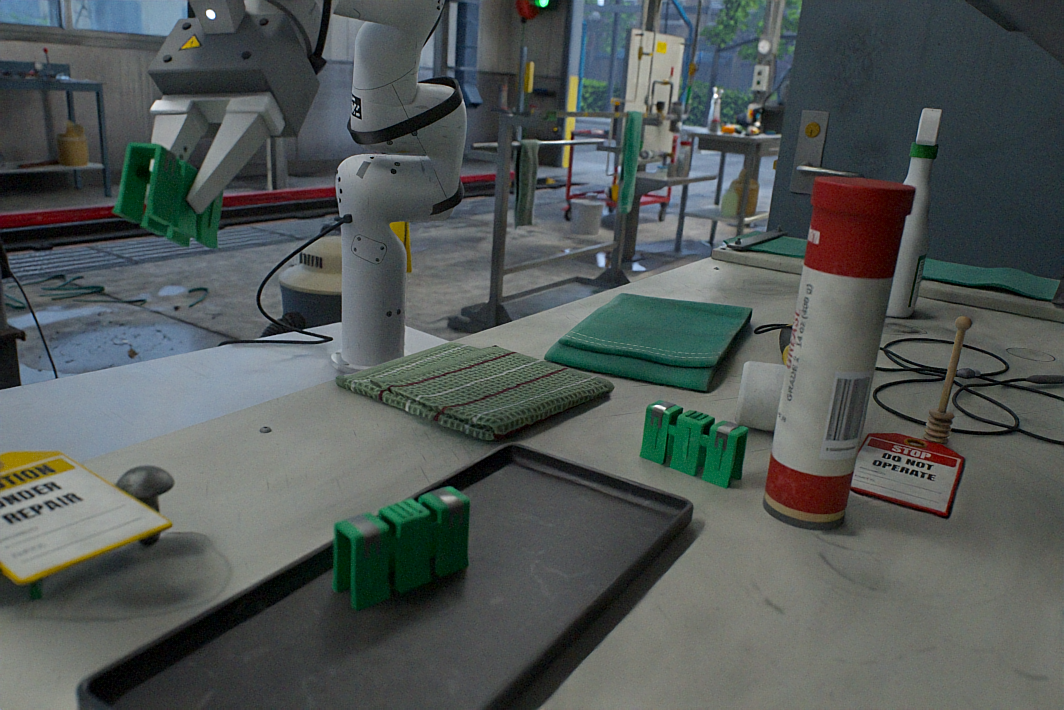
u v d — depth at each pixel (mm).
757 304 1164
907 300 1131
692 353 871
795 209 1950
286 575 456
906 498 616
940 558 544
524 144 4090
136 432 1019
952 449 718
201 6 544
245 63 532
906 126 1785
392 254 1228
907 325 1110
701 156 15675
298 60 572
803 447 555
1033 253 1709
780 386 697
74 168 6773
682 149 5579
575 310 1069
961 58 1703
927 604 493
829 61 1840
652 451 654
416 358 831
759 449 691
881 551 547
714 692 408
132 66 7626
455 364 803
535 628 440
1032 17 251
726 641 447
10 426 1011
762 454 681
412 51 1084
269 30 546
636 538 534
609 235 6903
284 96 557
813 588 501
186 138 550
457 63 9474
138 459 600
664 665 425
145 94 7785
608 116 4072
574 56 11558
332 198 7125
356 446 644
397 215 1222
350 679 394
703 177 5799
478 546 512
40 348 3446
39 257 4935
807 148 1901
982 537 574
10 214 5405
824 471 555
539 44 11746
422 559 468
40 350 3423
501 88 10368
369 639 422
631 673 417
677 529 537
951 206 1772
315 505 555
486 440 671
